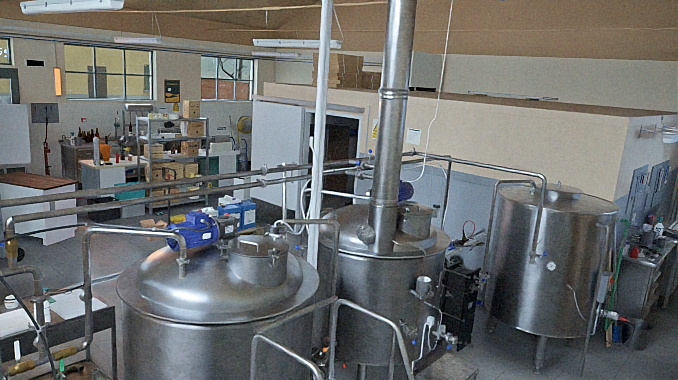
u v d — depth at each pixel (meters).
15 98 9.728
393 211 3.740
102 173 8.727
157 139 8.851
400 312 3.880
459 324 5.100
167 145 11.742
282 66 14.238
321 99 3.293
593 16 8.910
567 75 9.314
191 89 12.574
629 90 8.687
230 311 2.694
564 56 9.307
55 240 7.377
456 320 5.113
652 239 6.110
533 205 4.580
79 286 4.085
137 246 7.459
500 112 5.972
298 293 2.978
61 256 6.891
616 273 4.987
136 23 11.194
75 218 7.676
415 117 6.751
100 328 3.780
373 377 4.624
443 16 10.802
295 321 2.889
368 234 3.762
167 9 11.539
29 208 7.205
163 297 2.716
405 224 3.920
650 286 5.638
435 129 6.574
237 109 13.737
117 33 10.965
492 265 5.114
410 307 3.904
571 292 4.609
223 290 2.716
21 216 2.482
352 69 8.822
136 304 2.705
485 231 6.289
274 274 2.831
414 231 3.926
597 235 4.522
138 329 2.731
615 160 5.229
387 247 3.790
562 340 5.554
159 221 8.019
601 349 5.418
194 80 12.586
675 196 8.000
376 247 3.787
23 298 5.644
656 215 7.049
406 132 6.874
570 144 5.500
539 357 4.814
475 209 6.341
